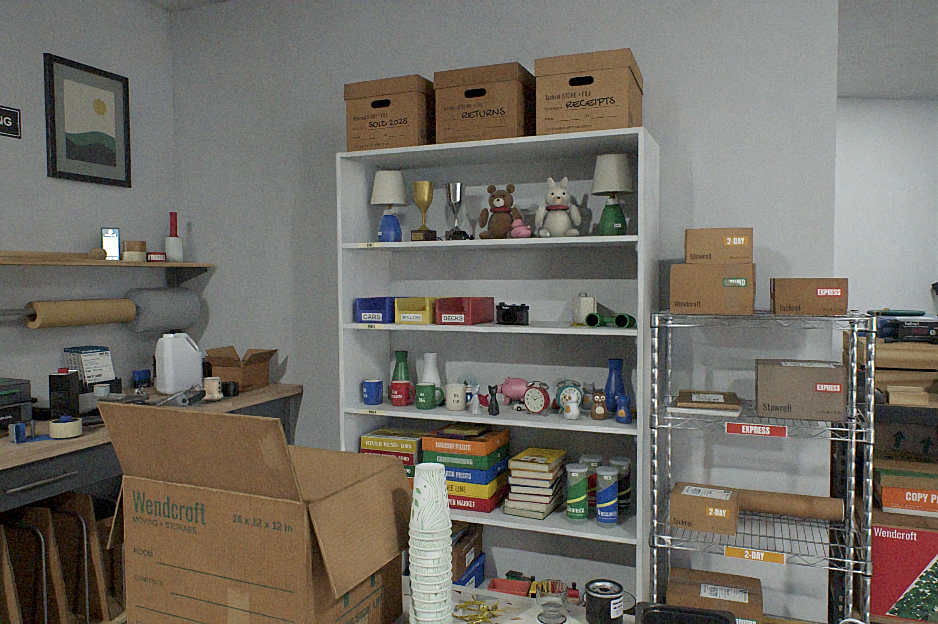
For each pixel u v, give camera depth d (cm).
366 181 300.2
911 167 557.6
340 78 327.3
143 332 350.0
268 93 343.0
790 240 258.3
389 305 281.9
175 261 346.6
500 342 300.7
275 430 110.0
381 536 128.1
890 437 323.6
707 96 266.9
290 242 342.0
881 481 282.5
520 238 258.0
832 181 252.2
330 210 332.6
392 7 315.5
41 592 236.1
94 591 249.3
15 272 289.4
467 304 296.8
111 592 269.5
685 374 274.5
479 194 301.3
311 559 115.9
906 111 554.9
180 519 125.6
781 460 262.7
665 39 271.8
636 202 276.5
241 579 120.5
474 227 302.9
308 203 337.1
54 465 227.0
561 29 287.0
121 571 266.5
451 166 305.7
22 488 212.6
